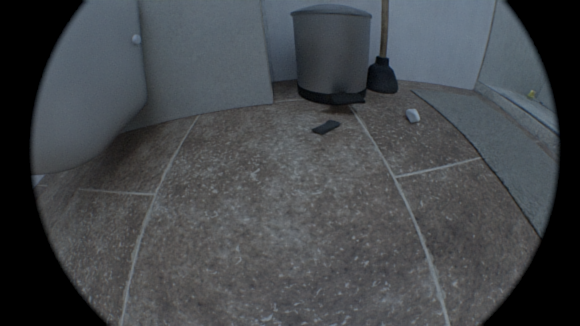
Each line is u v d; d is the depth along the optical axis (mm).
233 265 169
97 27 117
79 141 151
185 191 258
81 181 271
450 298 96
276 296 140
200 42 325
